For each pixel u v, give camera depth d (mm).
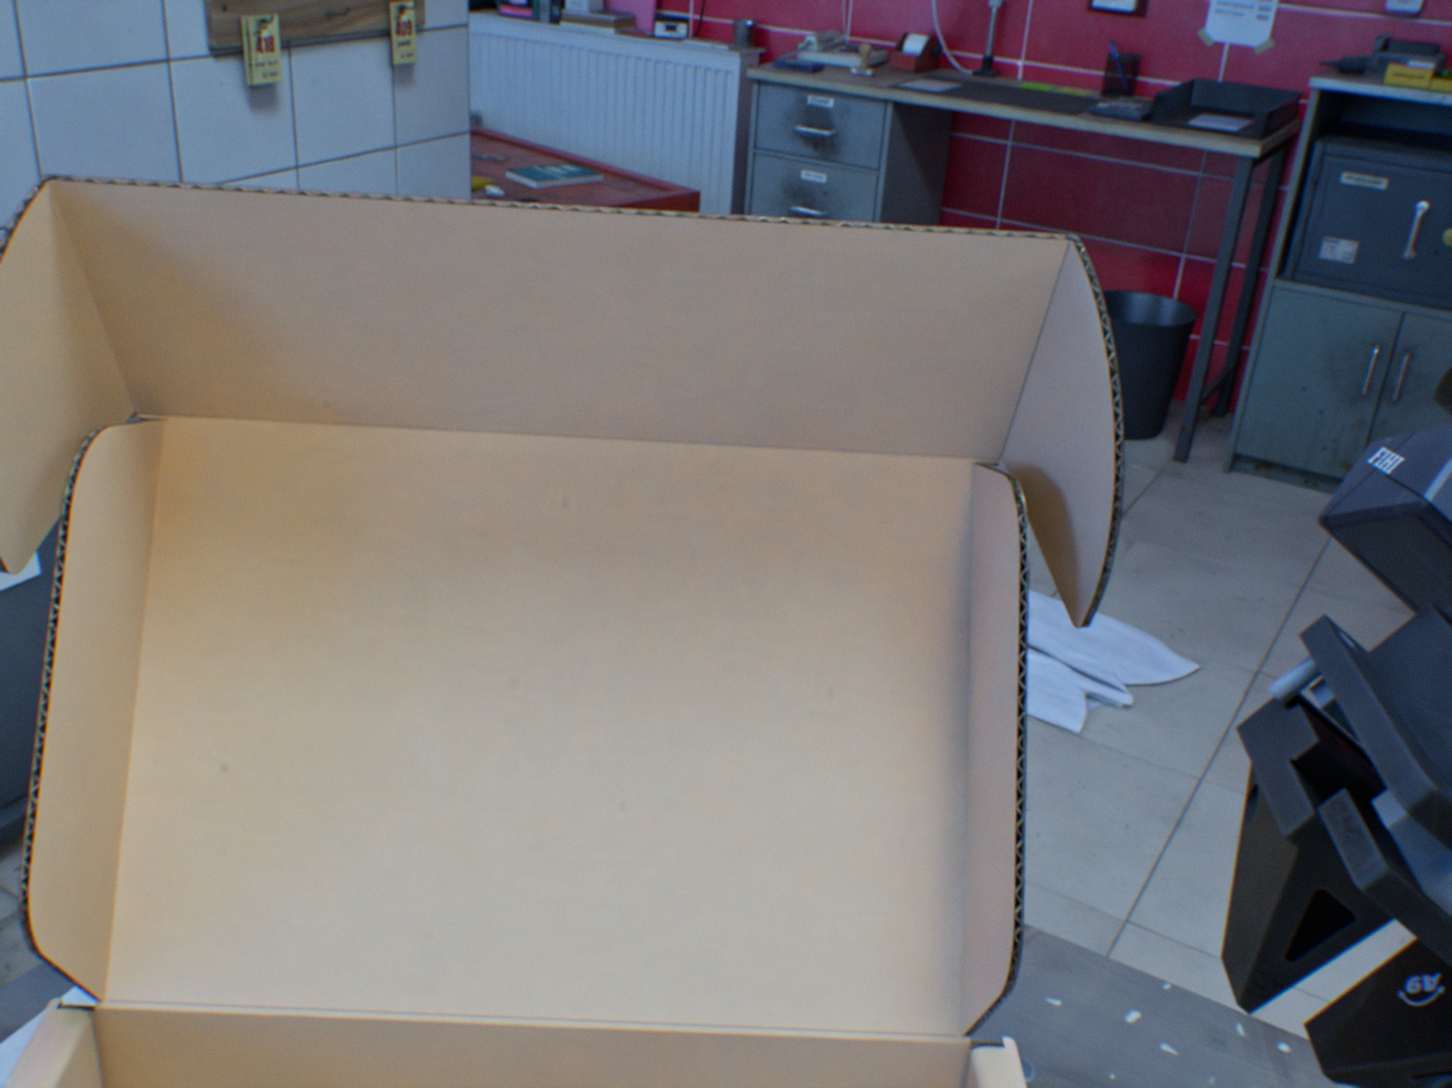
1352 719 295
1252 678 2599
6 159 2095
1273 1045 617
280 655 474
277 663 473
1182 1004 636
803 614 482
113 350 460
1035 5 3699
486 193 3711
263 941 460
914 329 445
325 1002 459
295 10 2445
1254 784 334
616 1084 472
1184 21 3532
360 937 462
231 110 2415
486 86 4489
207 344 457
